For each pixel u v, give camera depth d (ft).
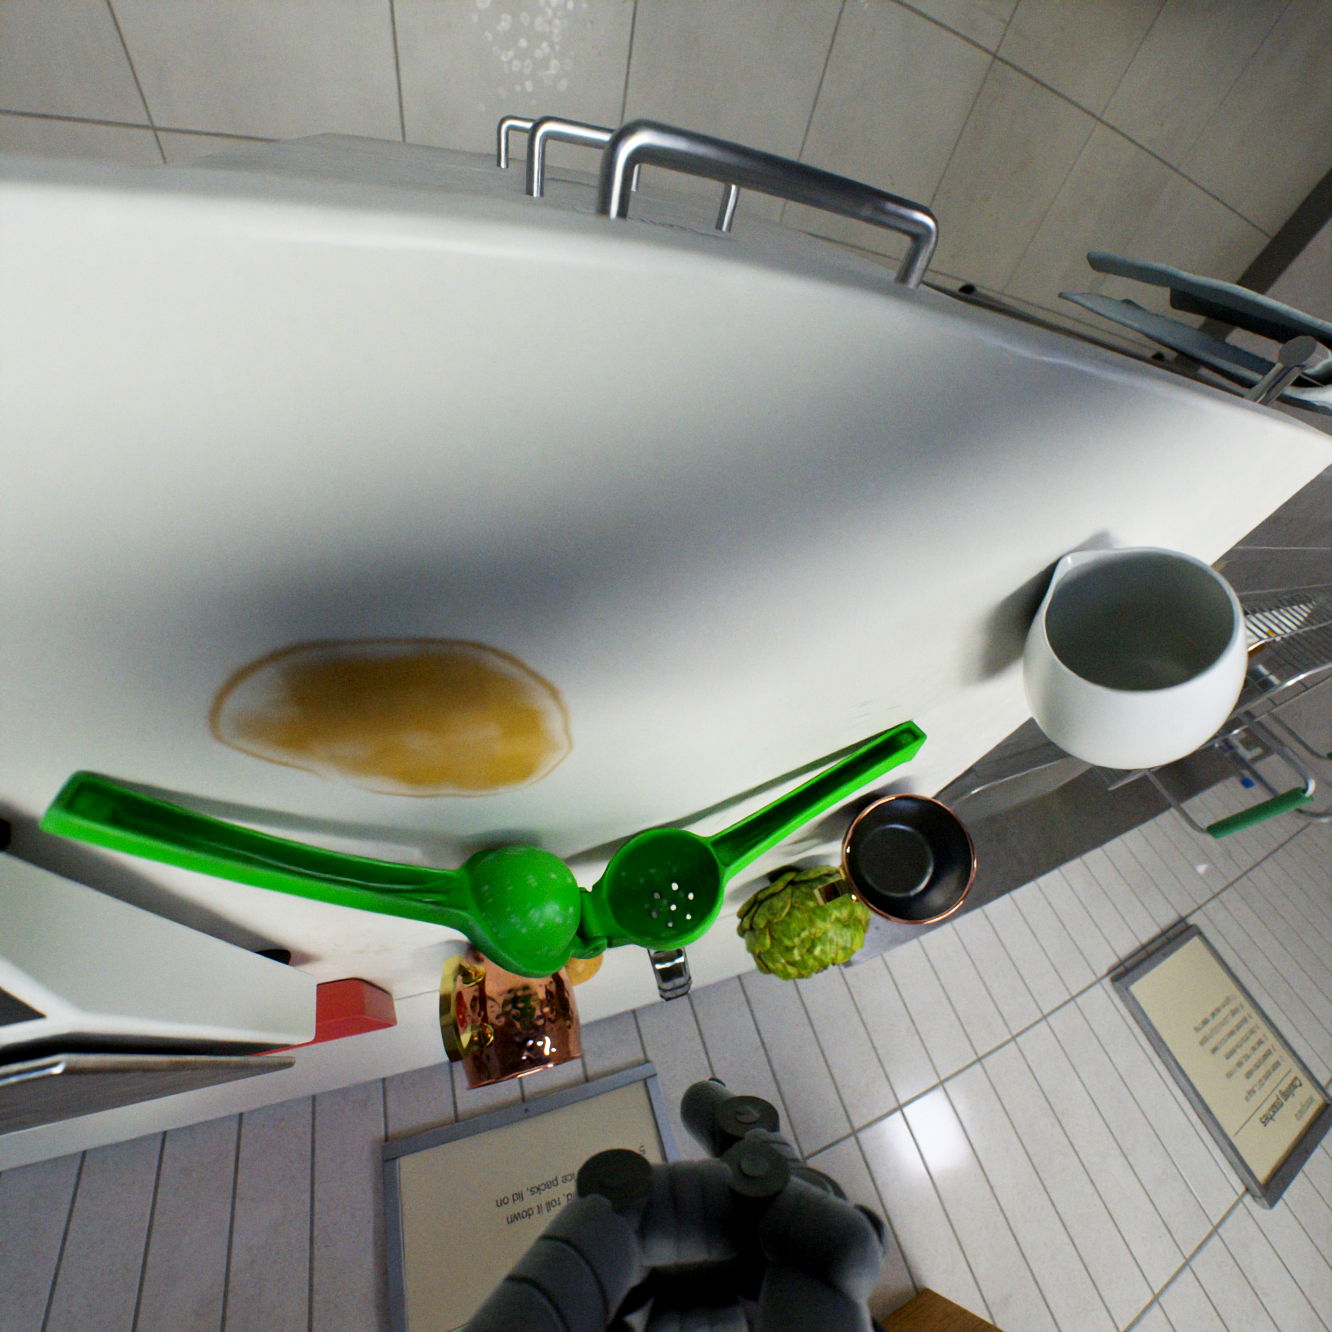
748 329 0.270
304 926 0.798
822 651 0.574
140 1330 1.005
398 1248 1.187
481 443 0.279
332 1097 1.406
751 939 1.467
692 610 0.452
